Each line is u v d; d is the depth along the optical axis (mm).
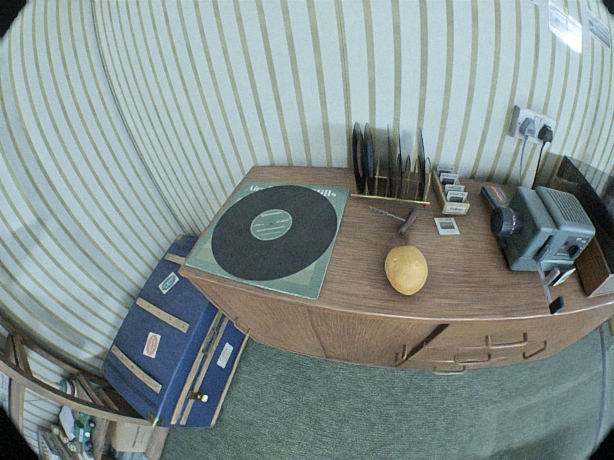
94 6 255
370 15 352
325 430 670
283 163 726
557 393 404
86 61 401
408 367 654
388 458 527
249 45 459
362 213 511
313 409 748
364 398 759
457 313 311
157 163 867
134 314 699
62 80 329
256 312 510
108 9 298
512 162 488
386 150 604
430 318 317
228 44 460
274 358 940
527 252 283
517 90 345
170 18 389
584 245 216
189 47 469
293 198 567
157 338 627
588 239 203
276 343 758
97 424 263
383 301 354
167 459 483
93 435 217
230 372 855
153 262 1003
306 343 632
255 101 583
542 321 271
